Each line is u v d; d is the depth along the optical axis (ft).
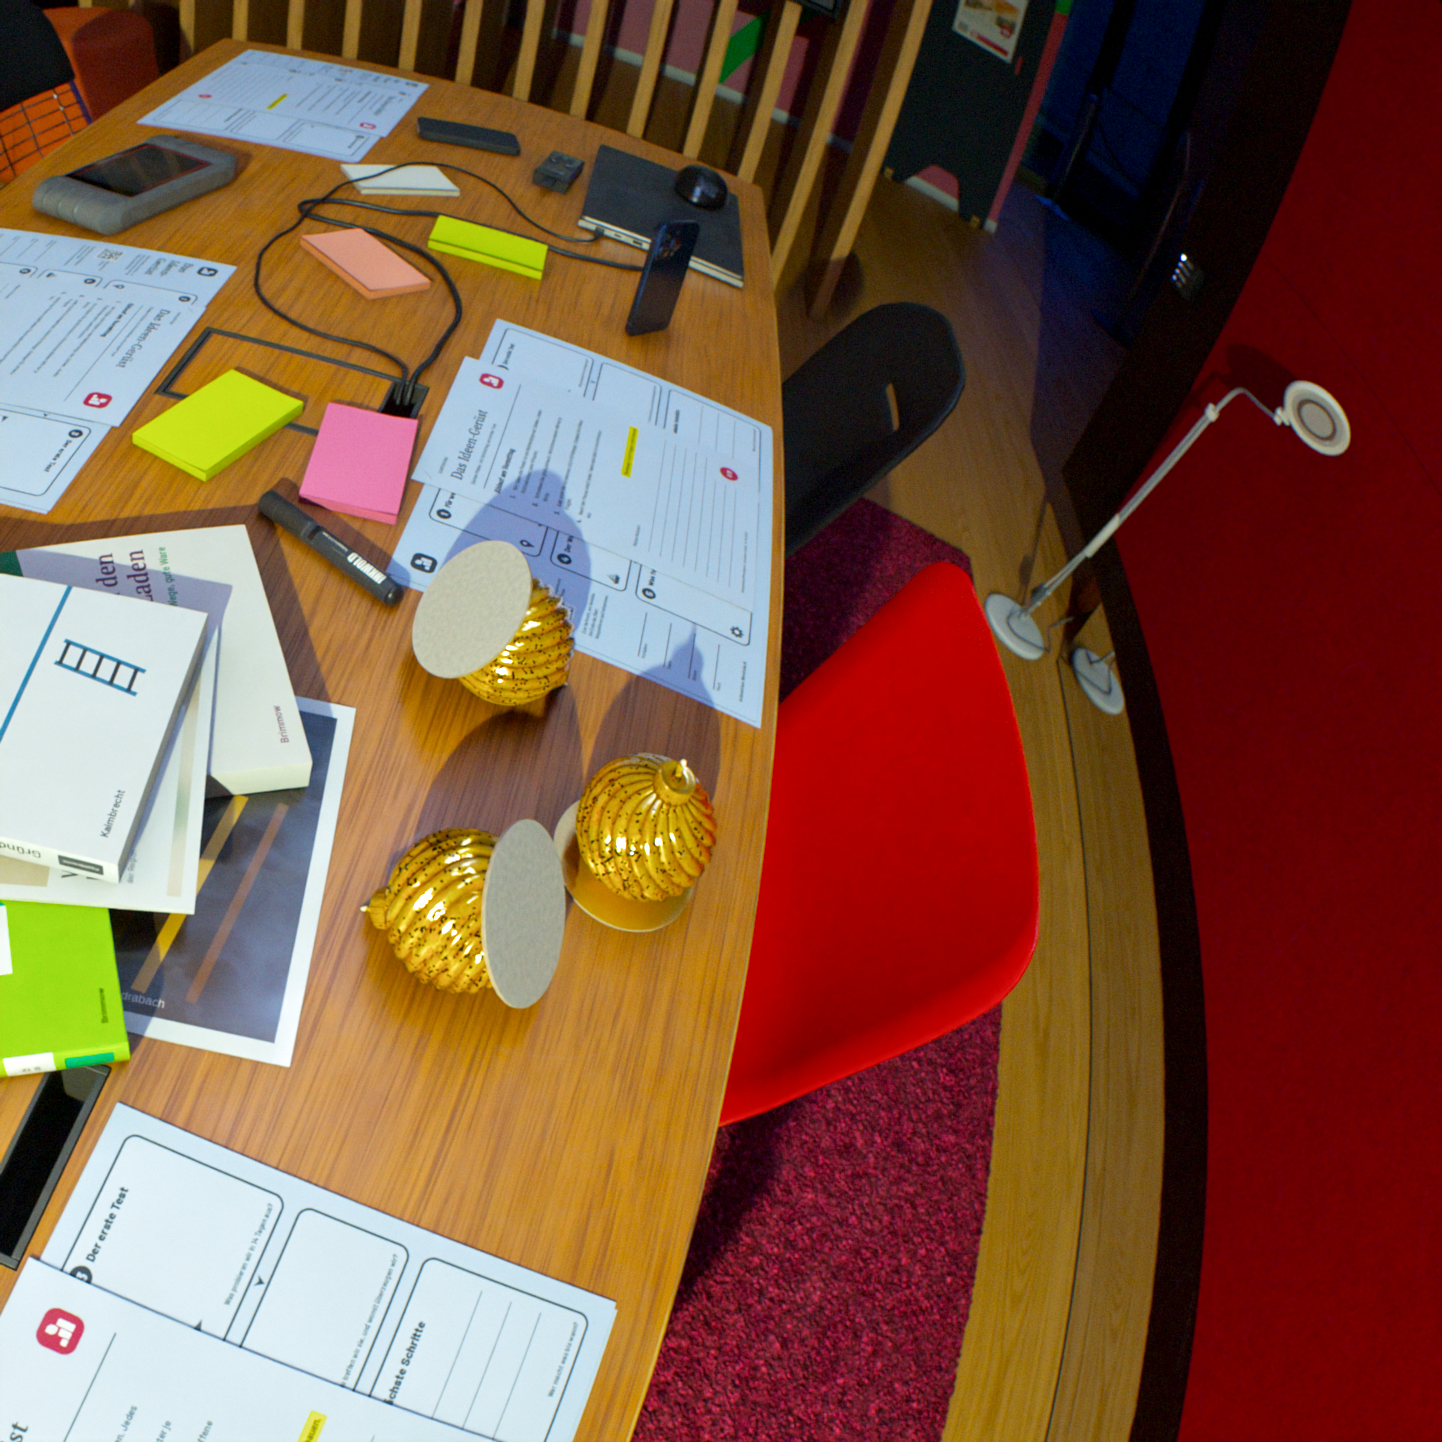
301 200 3.516
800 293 7.972
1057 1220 4.162
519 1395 1.745
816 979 2.727
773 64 5.725
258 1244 1.875
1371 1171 1.784
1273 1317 2.124
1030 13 6.499
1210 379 3.339
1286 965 2.657
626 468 2.805
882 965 2.424
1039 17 6.447
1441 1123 1.417
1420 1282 1.307
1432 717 1.674
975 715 2.268
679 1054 2.031
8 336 3.033
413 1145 1.958
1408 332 1.321
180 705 2.236
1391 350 1.506
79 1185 1.921
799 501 3.976
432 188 3.571
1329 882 2.407
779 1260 4.141
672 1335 4.022
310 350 3.013
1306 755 2.650
